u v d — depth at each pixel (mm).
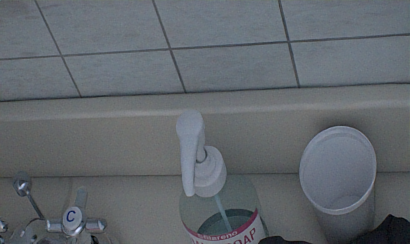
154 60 829
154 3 777
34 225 850
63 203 941
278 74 812
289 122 822
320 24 758
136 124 866
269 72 812
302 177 788
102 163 923
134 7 785
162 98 854
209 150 774
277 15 760
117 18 799
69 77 870
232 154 872
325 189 835
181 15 781
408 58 768
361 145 793
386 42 759
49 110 887
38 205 873
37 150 928
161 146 884
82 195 846
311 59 790
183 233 884
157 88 857
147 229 898
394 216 814
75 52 842
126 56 833
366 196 766
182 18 784
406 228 791
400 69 779
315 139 800
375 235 789
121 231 905
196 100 841
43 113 888
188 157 716
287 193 871
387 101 782
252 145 856
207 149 775
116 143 894
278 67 805
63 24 817
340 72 795
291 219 857
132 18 795
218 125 844
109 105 868
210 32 790
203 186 760
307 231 846
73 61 852
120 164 918
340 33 761
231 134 850
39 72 873
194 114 732
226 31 785
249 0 754
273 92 820
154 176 924
